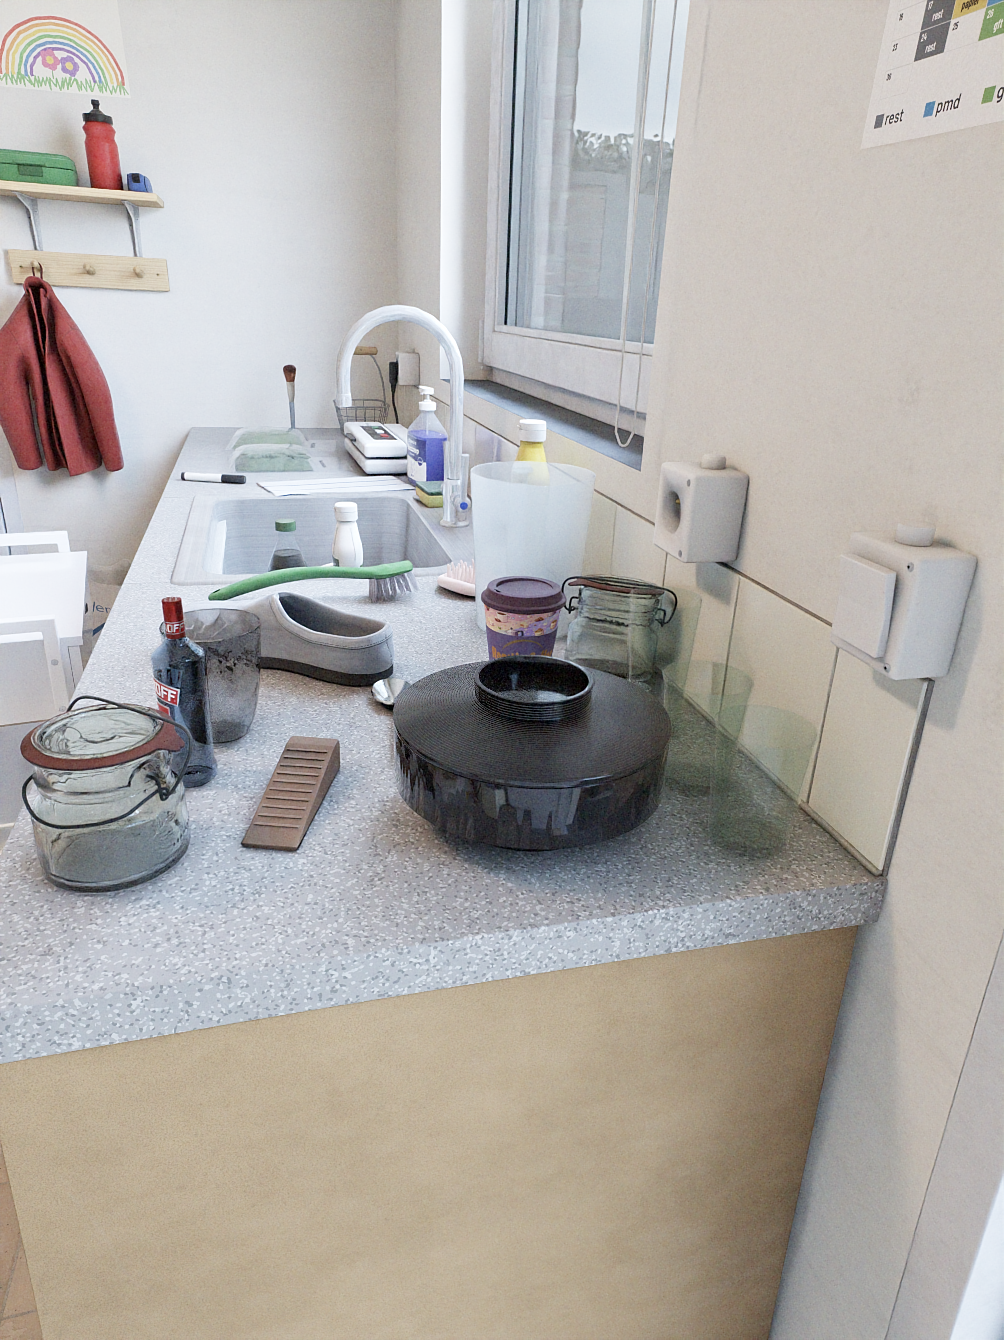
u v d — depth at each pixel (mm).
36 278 2245
